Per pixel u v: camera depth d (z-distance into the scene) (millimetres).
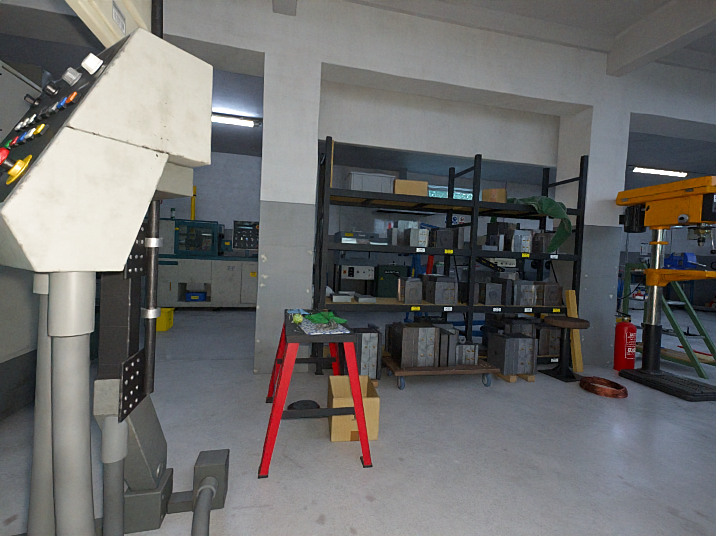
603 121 3363
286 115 2712
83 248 606
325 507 1343
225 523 1249
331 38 2768
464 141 3586
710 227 2686
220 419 1994
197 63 756
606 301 3448
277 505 1344
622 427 2142
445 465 1649
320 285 2771
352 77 2972
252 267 5501
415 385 2651
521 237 3228
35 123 746
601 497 1489
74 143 590
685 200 2801
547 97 3219
